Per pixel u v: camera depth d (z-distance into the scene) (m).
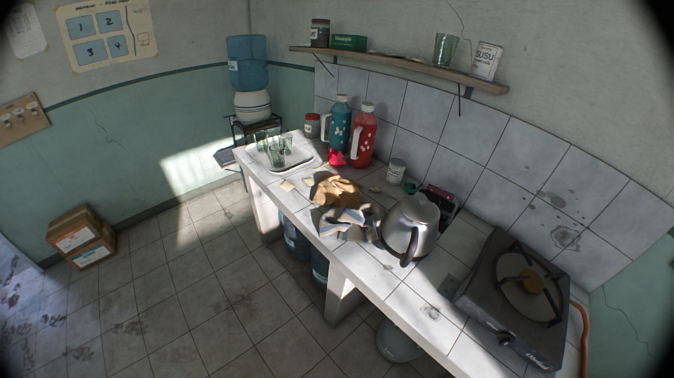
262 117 1.418
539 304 0.388
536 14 0.353
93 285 1.072
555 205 0.505
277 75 1.411
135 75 1.063
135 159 1.339
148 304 1.078
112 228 1.414
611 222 0.376
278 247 1.504
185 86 1.347
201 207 1.807
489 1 0.422
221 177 2.007
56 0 0.500
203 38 1.238
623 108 0.284
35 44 0.532
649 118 0.238
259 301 1.219
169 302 1.119
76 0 0.580
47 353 0.641
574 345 0.351
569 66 0.352
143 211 1.574
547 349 0.305
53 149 0.862
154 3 0.894
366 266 0.566
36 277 0.961
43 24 0.514
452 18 0.523
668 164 0.224
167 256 1.375
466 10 0.481
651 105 0.225
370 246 0.620
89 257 1.144
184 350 0.925
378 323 1.161
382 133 0.948
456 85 0.622
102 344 0.816
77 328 0.827
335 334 1.102
